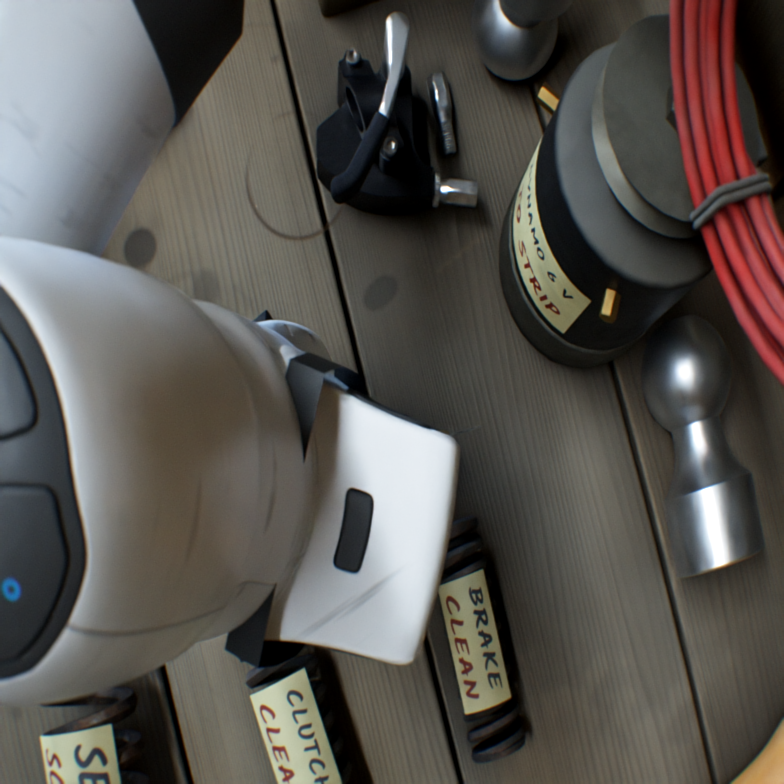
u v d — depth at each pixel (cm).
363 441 28.0
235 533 21.1
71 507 15.2
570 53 57.2
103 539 15.8
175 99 23.4
